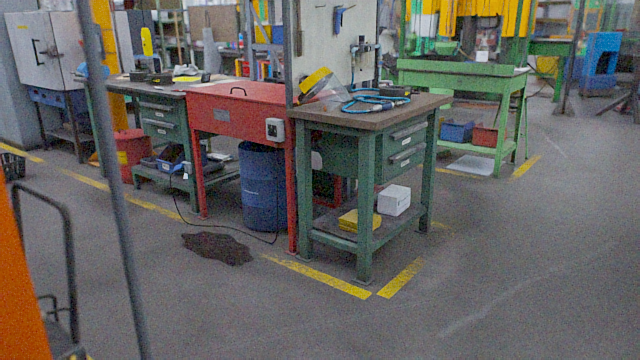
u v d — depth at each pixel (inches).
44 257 109.14
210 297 92.84
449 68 155.41
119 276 100.76
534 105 273.51
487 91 150.34
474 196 141.38
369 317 86.13
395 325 83.86
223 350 78.23
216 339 80.89
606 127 220.82
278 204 117.65
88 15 39.31
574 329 82.34
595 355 76.17
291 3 88.57
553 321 84.49
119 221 45.80
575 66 355.82
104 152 43.39
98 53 40.68
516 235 116.68
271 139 99.50
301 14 91.42
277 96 105.18
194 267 103.88
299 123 95.53
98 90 41.34
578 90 321.07
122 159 152.12
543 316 85.88
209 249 111.70
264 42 126.96
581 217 126.29
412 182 153.58
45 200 49.11
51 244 115.26
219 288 95.83
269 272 101.46
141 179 155.64
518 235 116.67
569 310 87.52
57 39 160.94
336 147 98.80
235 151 190.60
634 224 121.87
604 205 133.78
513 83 148.67
